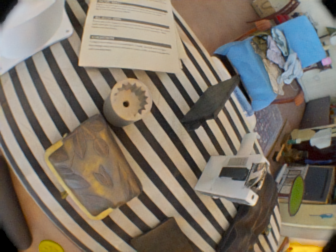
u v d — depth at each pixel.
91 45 0.208
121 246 0.200
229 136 0.320
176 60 0.272
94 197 0.182
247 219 0.282
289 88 2.264
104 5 0.223
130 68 0.246
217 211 0.286
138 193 0.193
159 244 0.215
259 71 1.195
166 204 0.243
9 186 0.158
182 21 0.307
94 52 0.209
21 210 0.168
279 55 1.152
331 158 1.507
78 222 0.180
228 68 1.486
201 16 1.497
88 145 0.178
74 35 0.208
